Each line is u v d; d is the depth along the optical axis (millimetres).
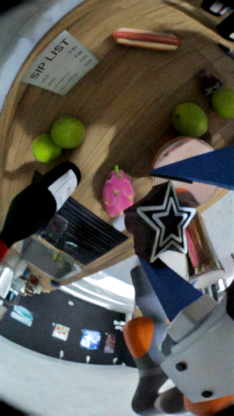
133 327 412
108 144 271
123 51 142
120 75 179
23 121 244
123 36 100
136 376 1633
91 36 114
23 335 1977
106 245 455
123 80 186
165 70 159
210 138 224
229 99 124
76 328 3307
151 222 71
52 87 167
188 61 132
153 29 91
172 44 101
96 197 355
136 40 116
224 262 1926
